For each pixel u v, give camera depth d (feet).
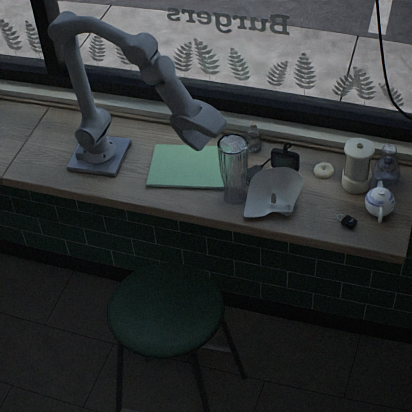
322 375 9.057
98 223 9.691
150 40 6.442
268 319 9.742
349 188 6.974
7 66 8.610
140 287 7.624
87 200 7.466
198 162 7.483
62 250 10.434
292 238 6.784
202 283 7.561
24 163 7.824
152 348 7.110
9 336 10.029
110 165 7.574
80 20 6.483
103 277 10.536
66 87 8.440
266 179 7.048
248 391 9.047
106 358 9.628
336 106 7.478
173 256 9.616
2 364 9.727
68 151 7.869
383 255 6.505
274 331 9.602
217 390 9.113
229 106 7.786
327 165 7.239
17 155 7.925
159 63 6.452
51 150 7.912
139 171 7.542
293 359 9.276
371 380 8.900
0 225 10.563
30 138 8.085
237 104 7.728
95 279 10.542
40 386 9.436
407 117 6.730
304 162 7.360
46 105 8.427
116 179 7.503
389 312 8.878
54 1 7.868
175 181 7.341
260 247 8.885
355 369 9.044
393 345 9.196
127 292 7.596
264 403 8.901
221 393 9.077
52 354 9.759
